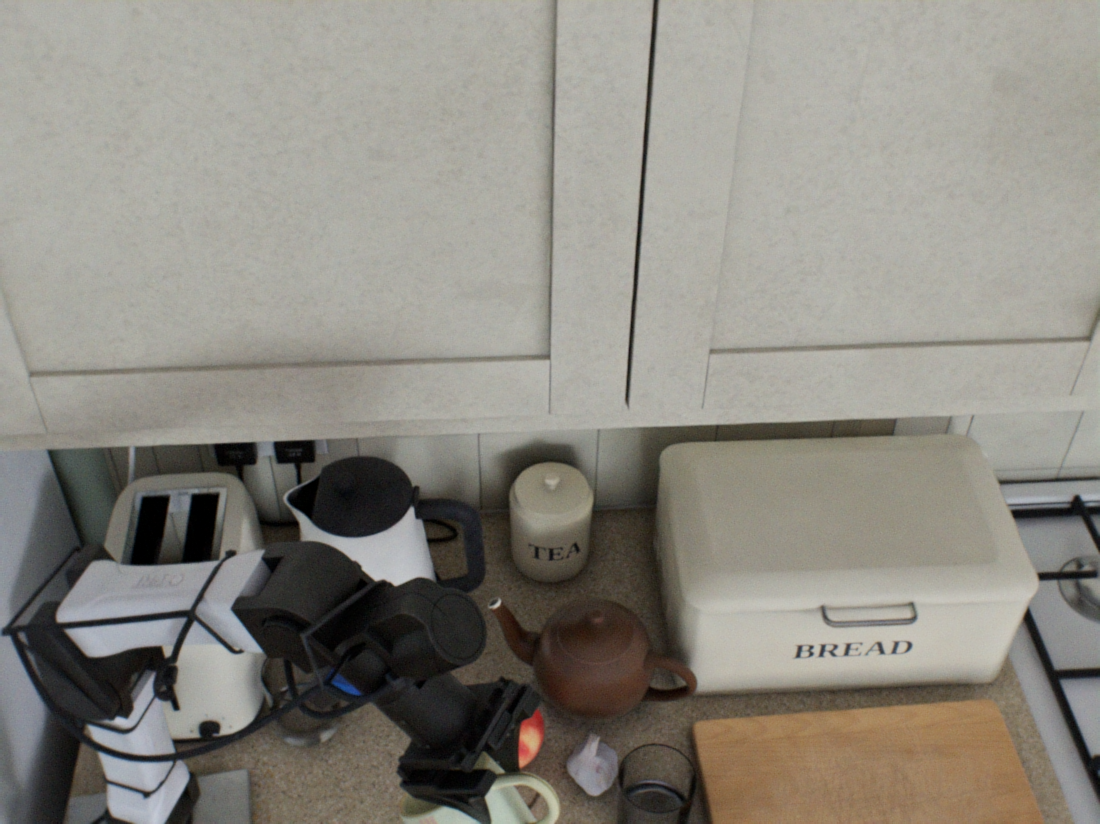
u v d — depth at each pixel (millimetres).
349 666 979
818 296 1178
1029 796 1462
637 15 969
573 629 1486
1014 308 1206
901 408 1302
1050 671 1605
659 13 969
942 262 1162
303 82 995
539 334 1184
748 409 1287
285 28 964
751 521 1534
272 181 1053
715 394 1242
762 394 1246
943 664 1560
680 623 1509
